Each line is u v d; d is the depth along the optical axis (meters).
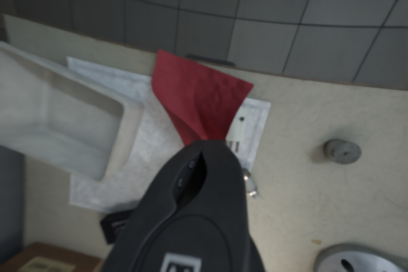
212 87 0.232
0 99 0.246
